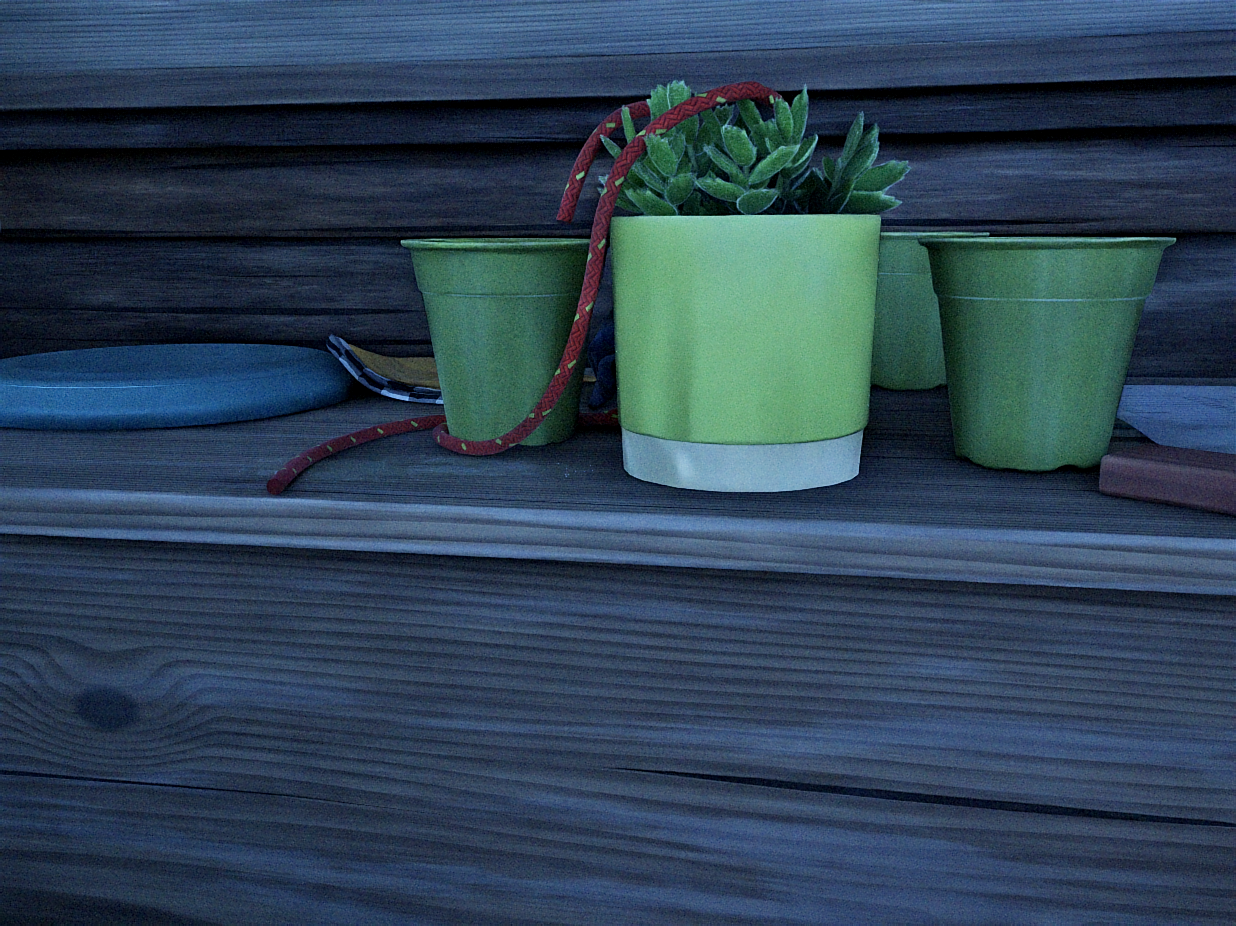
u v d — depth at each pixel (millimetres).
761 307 526
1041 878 537
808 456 549
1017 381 574
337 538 541
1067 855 533
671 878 574
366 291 1194
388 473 595
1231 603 499
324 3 1084
